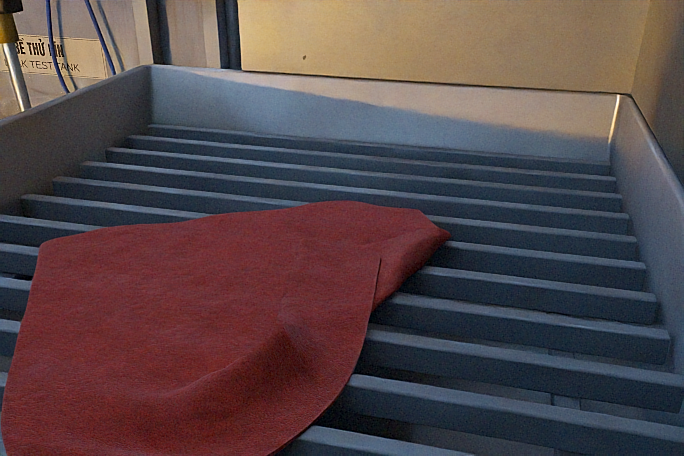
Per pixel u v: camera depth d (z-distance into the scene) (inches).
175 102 34.26
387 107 31.71
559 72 29.23
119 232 22.42
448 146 31.81
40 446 13.55
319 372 15.64
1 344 17.65
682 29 21.53
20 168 25.69
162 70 33.67
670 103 21.76
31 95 57.03
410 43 30.20
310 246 20.82
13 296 19.50
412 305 18.69
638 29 27.81
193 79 33.48
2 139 24.62
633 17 27.66
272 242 21.83
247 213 23.90
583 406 20.21
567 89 29.45
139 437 14.35
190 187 27.84
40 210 25.30
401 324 19.04
